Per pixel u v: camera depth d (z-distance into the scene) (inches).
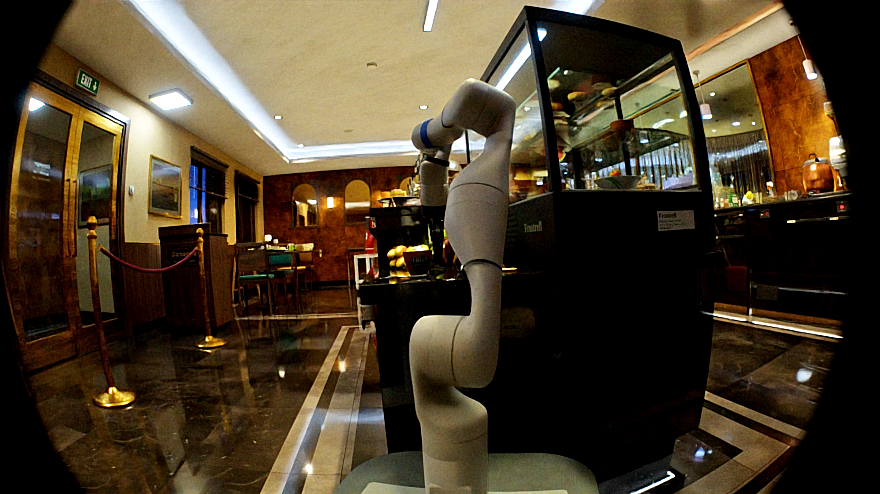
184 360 91.48
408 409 31.26
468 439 17.81
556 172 32.91
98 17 59.80
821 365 38.96
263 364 93.56
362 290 30.22
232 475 39.44
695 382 34.70
